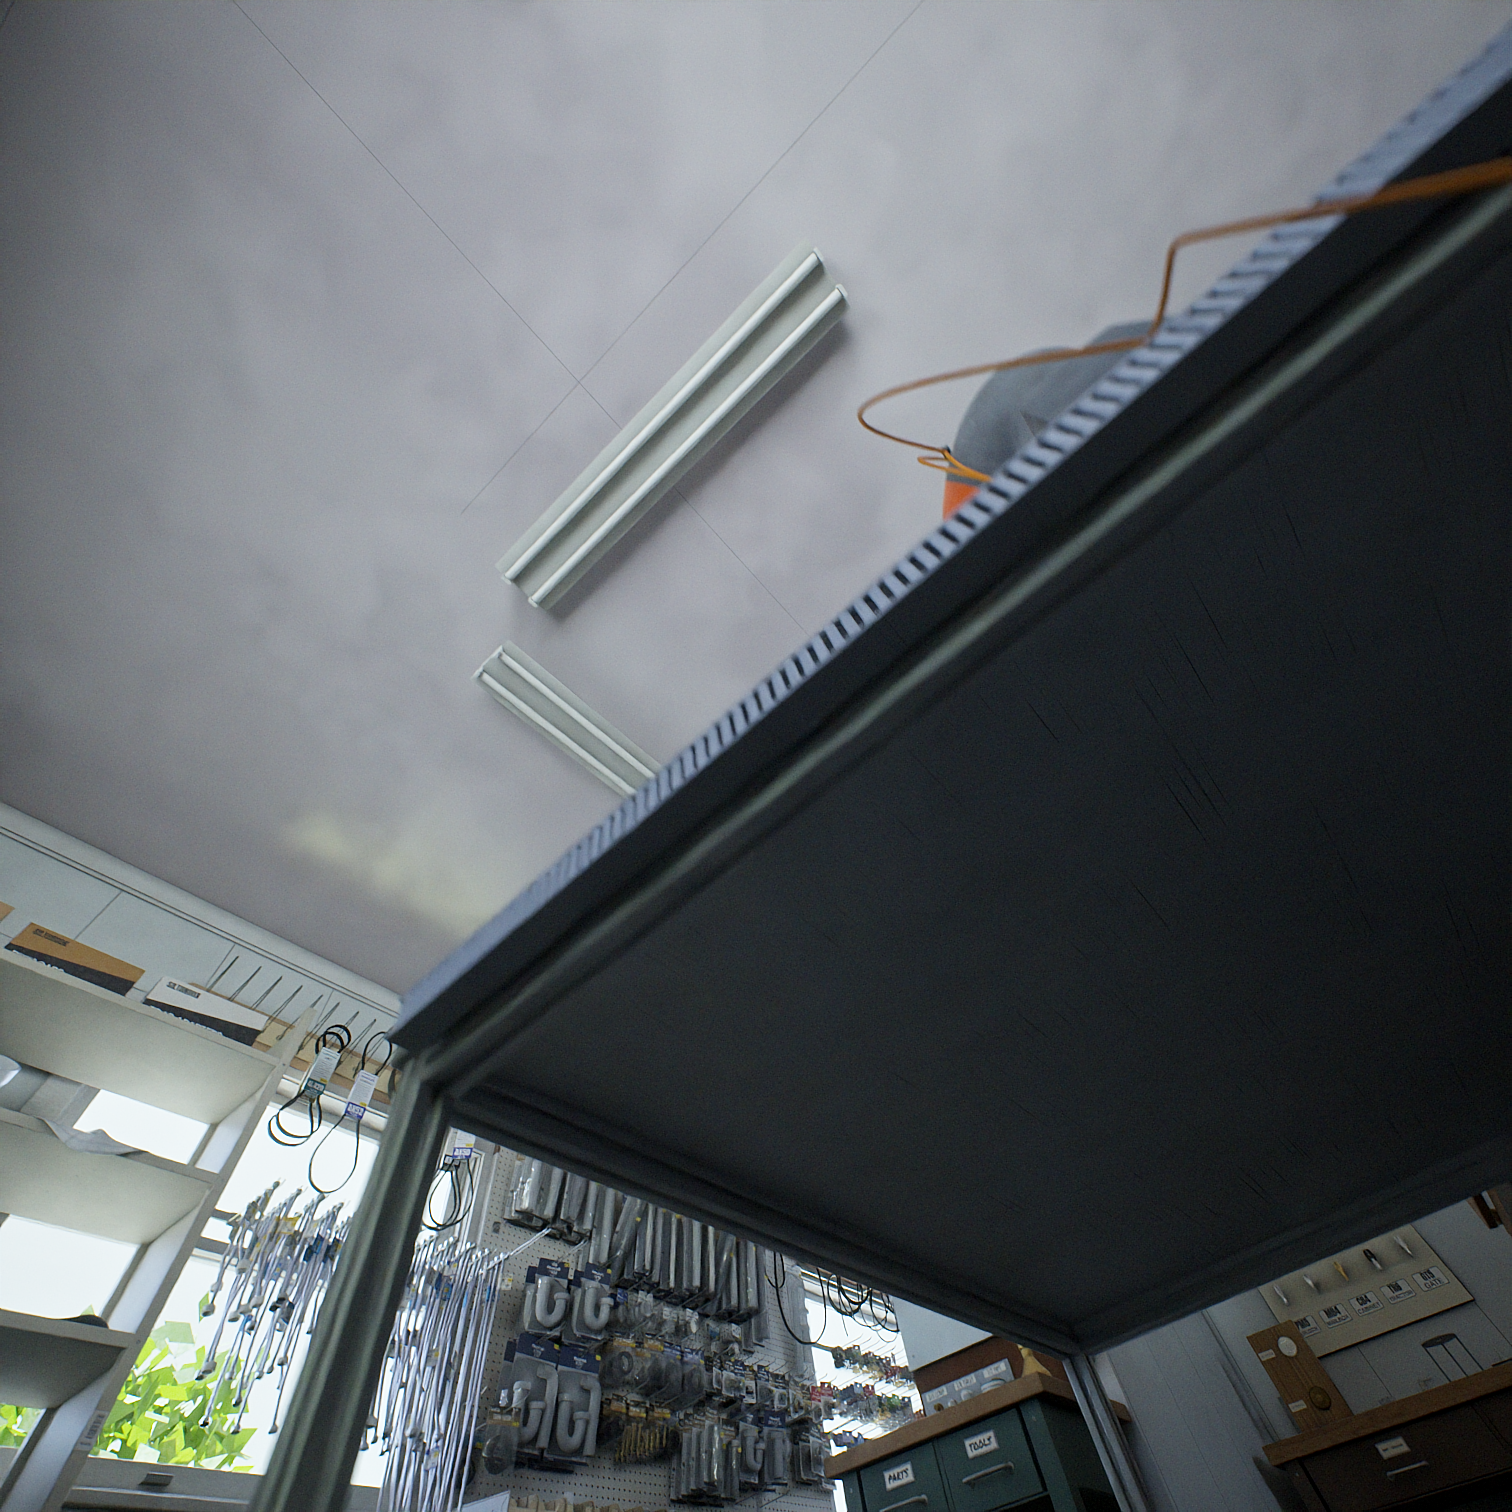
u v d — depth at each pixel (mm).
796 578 2273
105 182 1579
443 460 1964
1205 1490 1755
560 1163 663
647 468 1996
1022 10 1610
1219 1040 758
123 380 1778
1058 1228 967
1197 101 1738
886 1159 808
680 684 2427
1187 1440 1865
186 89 1517
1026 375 688
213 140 1564
